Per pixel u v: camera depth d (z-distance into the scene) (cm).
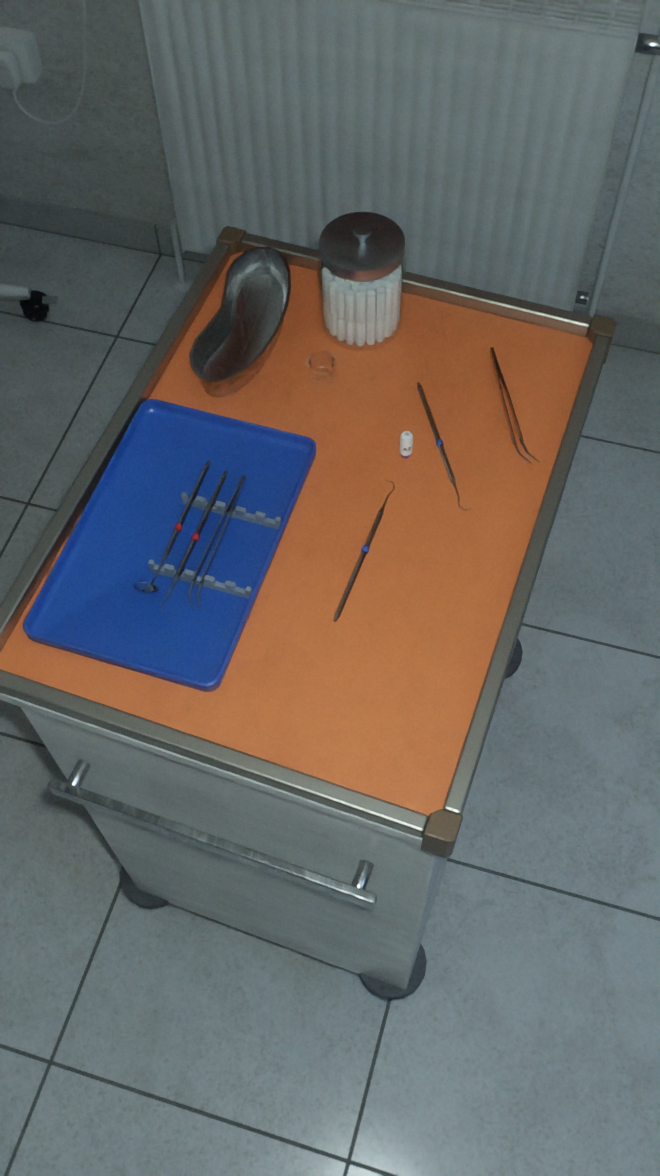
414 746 91.1
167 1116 152.2
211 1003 159.8
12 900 168.1
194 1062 155.7
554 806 174.4
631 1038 156.4
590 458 210.3
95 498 103.3
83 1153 149.9
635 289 212.6
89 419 217.4
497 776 177.2
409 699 93.4
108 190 230.8
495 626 96.9
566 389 111.0
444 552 101.0
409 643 96.2
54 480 209.7
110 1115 152.3
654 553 198.8
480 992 160.0
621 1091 152.8
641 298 214.1
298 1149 149.8
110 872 170.1
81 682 94.7
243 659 95.6
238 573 99.8
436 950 163.2
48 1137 151.0
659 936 163.7
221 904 142.4
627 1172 147.7
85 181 230.5
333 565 100.5
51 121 219.4
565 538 200.8
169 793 106.6
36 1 196.8
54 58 206.2
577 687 185.2
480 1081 153.8
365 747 91.2
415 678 94.4
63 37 201.6
